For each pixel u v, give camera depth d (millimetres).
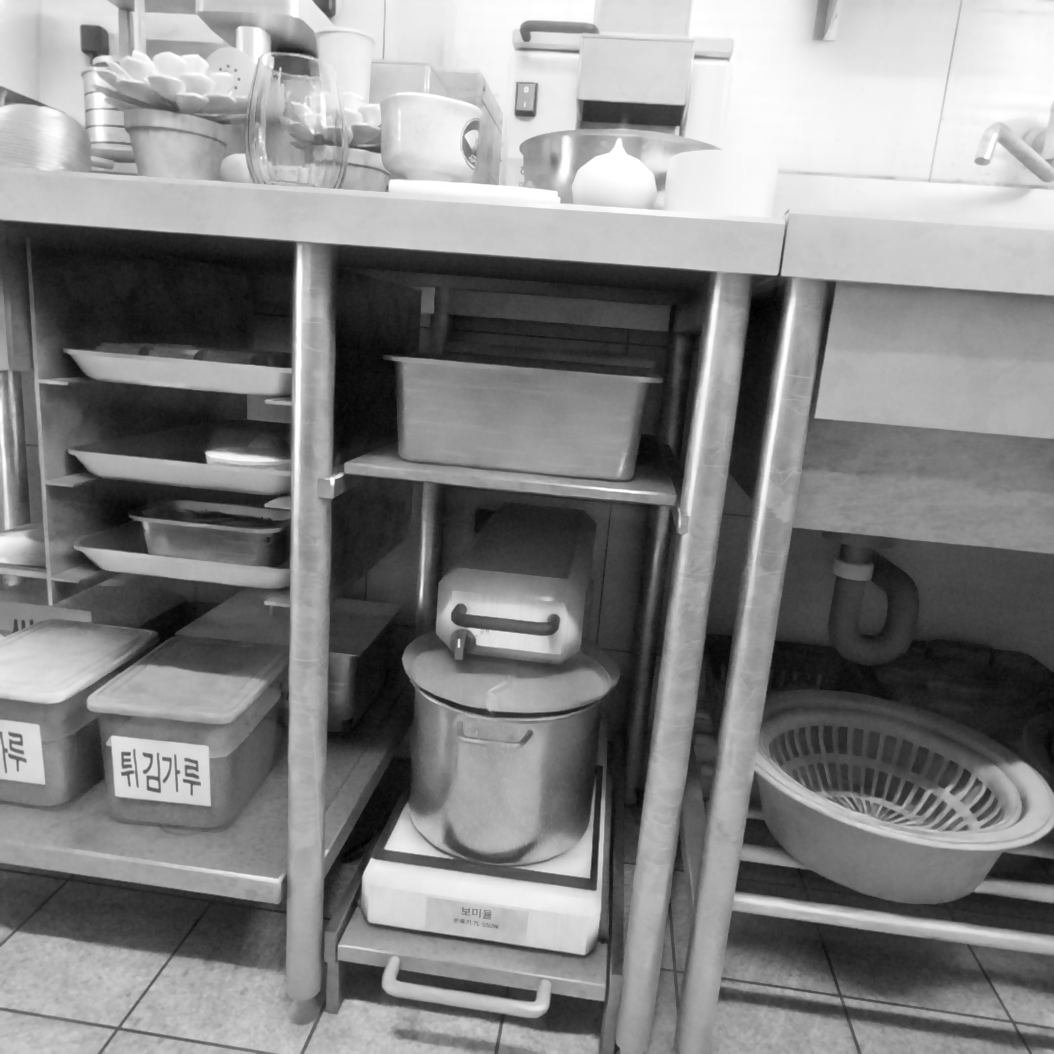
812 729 1047
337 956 861
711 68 911
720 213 630
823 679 1257
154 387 964
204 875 834
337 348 831
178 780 873
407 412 758
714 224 617
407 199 638
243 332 1175
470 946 859
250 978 924
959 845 746
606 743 1197
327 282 694
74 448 818
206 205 656
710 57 918
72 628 1038
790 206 1139
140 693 878
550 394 737
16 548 1135
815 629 1291
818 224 609
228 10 940
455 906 848
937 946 1066
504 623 807
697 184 633
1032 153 986
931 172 1128
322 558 752
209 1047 833
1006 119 1104
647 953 797
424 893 850
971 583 1247
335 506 874
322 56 818
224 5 939
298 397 713
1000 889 871
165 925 994
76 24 1212
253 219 655
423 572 1284
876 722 1031
